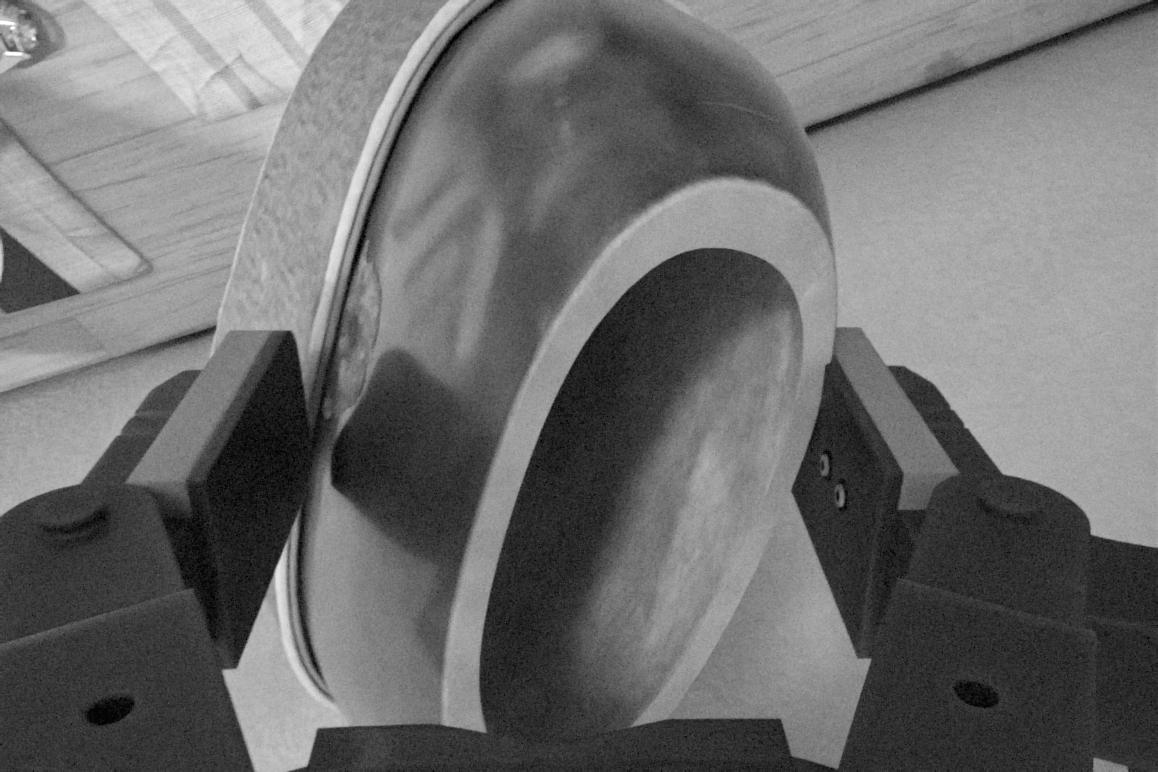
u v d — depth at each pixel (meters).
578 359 0.174
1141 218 0.228
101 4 0.238
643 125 0.105
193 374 0.124
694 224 0.104
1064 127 0.253
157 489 0.096
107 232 0.280
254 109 0.260
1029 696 0.064
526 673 0.158
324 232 0.138
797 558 0.201
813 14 0.255
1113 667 0.088
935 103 0.273
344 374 0.132
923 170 0.259
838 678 0.184
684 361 0.150
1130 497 0.189
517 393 0.104
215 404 0.109
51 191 0.271
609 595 0.152
